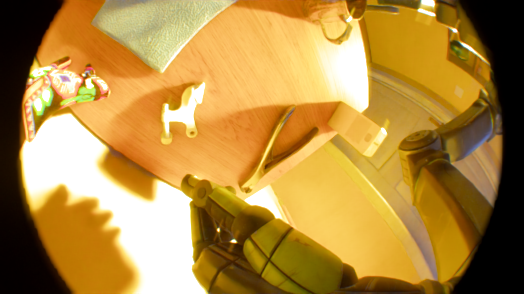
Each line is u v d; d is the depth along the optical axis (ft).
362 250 1.543
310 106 0.853
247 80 0.630
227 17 0.426
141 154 0.631
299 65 0.663
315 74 0.724
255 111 0.746
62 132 0.213
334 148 2.894
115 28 0.230
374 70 3.347
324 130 1.043
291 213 2.638
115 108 0.438
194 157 0.780
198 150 0.763
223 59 0.534
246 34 0.497
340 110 0.911
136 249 0.364
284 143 0.969
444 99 1.505
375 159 2.503
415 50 1.718
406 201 1.669
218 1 0.355
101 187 0.376
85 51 0.199
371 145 0.717
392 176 2.086
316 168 2.916
